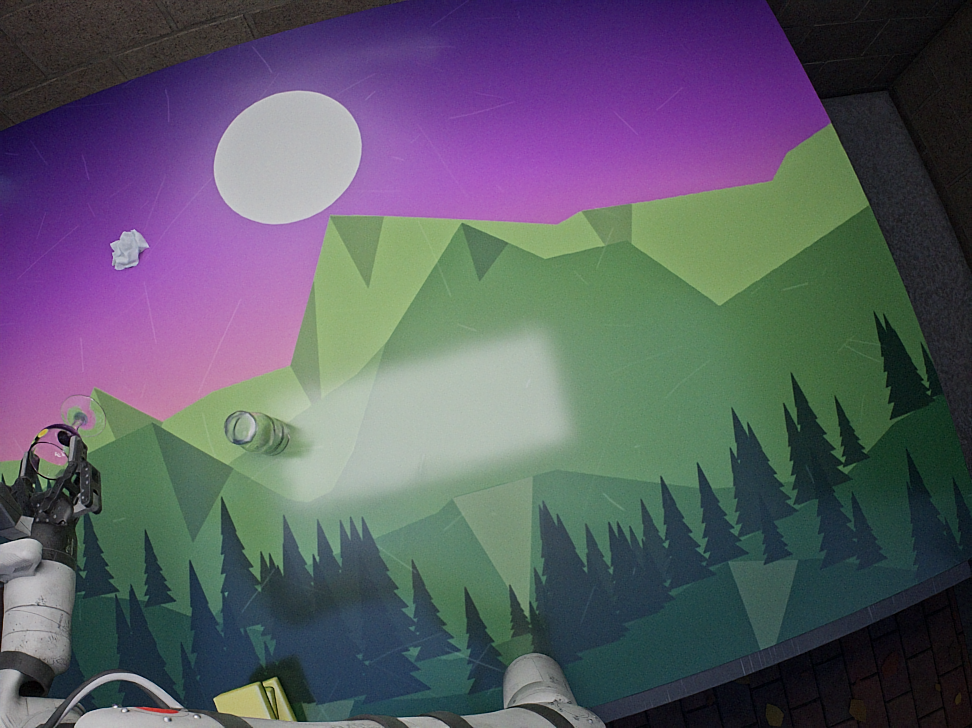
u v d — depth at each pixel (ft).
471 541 2.948
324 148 3.410
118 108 3.498
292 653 2.827
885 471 3.005
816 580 2.890
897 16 5.315
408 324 3.182
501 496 2.994
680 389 3.106
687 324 3.180
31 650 1.604
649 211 3.319
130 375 3.126
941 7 5.224
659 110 3.462
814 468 3.014
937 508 2.957
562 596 2.889
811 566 2.906
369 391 3.107
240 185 3.363
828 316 3.190
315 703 2.774
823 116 3.469
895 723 5.231
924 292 6.218
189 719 1.000
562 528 2.960
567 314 3.192
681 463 3.025
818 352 3.147
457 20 3.606
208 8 3.597
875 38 5.645
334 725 1.270
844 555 2.914
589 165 3.380
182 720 0.981
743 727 5.290
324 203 3.334
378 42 3.572
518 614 2.871
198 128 3.452
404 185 3.355
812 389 3.103
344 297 3.215
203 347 3.159
